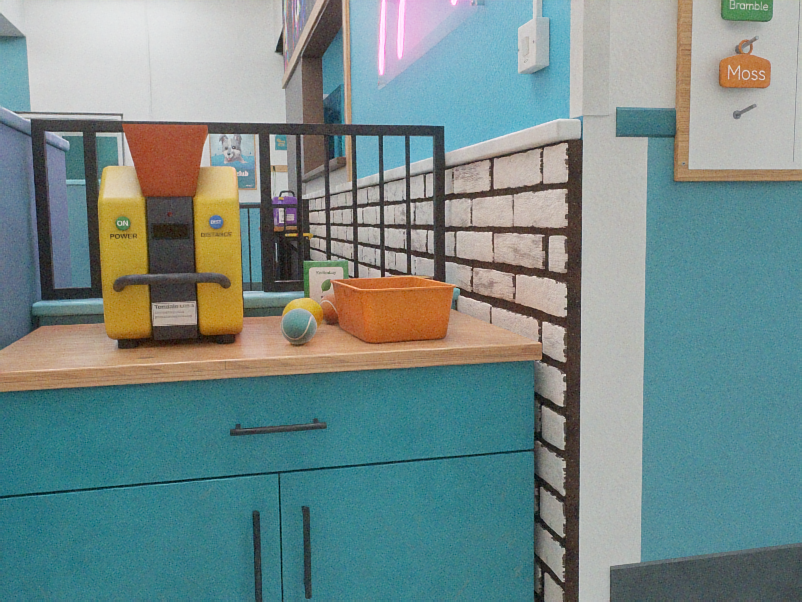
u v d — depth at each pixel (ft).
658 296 4.447
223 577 4.275
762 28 4.380
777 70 4.427
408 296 4.534
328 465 4.354
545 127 4.361
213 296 4.491
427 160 6.827
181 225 4.395
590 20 4.184
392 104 8.766
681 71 4.297
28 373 3.878
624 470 4.502
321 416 4.318
